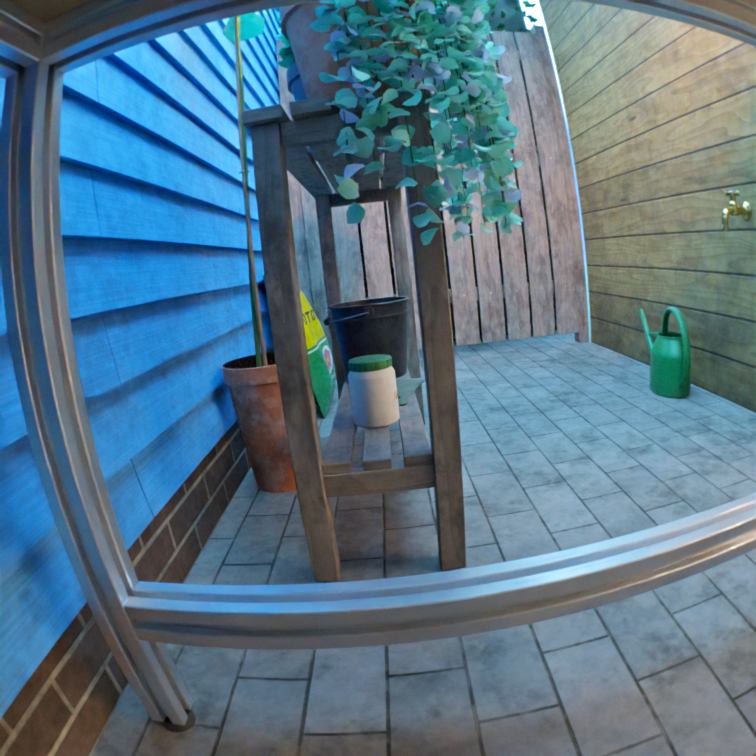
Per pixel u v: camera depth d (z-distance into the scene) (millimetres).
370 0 611
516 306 2582
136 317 812
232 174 1459
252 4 342
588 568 410
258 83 1933
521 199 2479
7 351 452
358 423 950
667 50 1273
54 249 381
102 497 426
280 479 1200
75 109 581
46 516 469
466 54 602
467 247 2529
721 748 287
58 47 313
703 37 1039
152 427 810
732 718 322
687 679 422
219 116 1351
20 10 259
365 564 860
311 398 770
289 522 1049
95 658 480
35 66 315
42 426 383
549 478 1101
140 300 809
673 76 1301
